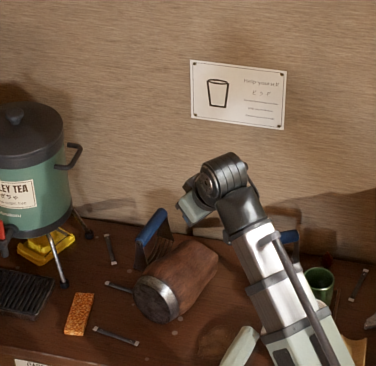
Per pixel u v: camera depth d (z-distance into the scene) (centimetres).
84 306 206.0
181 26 191.2
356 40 182.7
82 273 216.3
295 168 206.2
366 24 180.0
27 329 203.0
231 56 192.5
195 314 205.4
